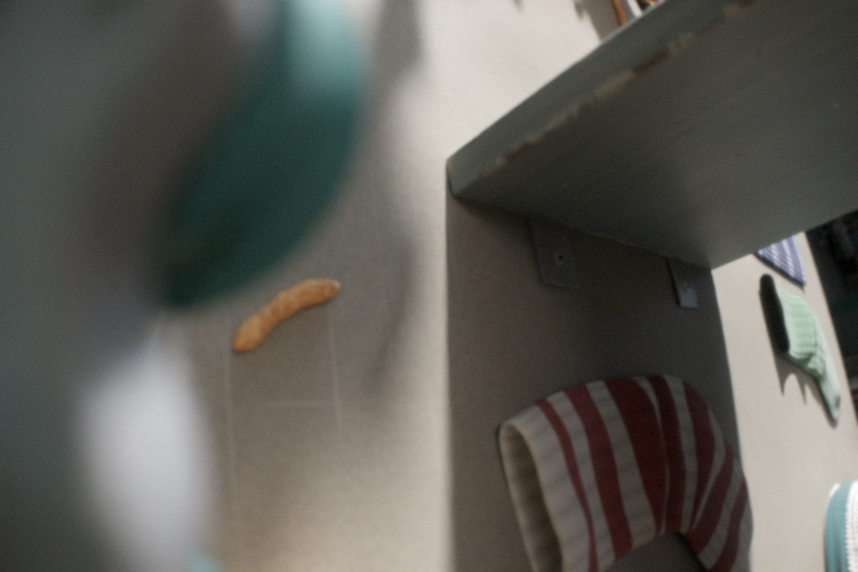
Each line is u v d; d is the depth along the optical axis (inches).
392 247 7.48
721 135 7.49
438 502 6.56
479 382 7.61
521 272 8.93
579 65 6.72
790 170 8.74
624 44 6.17
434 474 6.67
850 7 4.96
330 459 5.94
